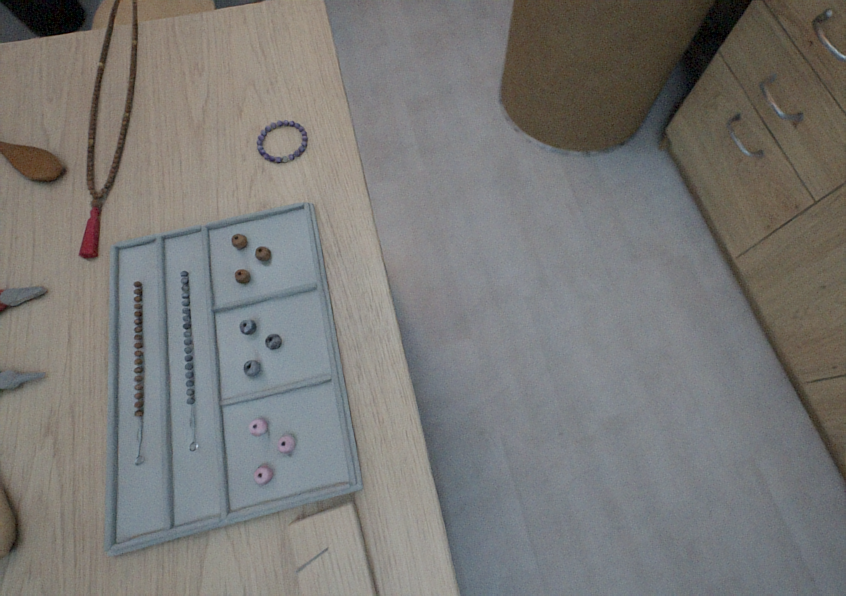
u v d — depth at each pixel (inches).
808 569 44.41
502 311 54.22
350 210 20.25
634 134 62.59
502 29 70.86
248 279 18.37
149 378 17.35
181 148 21.60
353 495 16.08
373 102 65.92
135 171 21.16
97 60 23.66
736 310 53.90
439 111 65.16
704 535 45.50
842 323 41.16
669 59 49.42
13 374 17.40
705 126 51.78
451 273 56.06
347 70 68.21
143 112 22.41
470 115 64.83
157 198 20.61
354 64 68.62
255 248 19.28
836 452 47.30
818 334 43.78
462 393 50.83
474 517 46.33
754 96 44.59
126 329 18.06
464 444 48.89
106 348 18.12
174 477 16.07
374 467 16.41
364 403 17.22
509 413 49.99
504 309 54.31
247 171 21.08
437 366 51.96
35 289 18.69
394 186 60.69
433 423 49.71
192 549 15.54
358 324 18.35
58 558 15.52
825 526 45.71
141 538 15.13
